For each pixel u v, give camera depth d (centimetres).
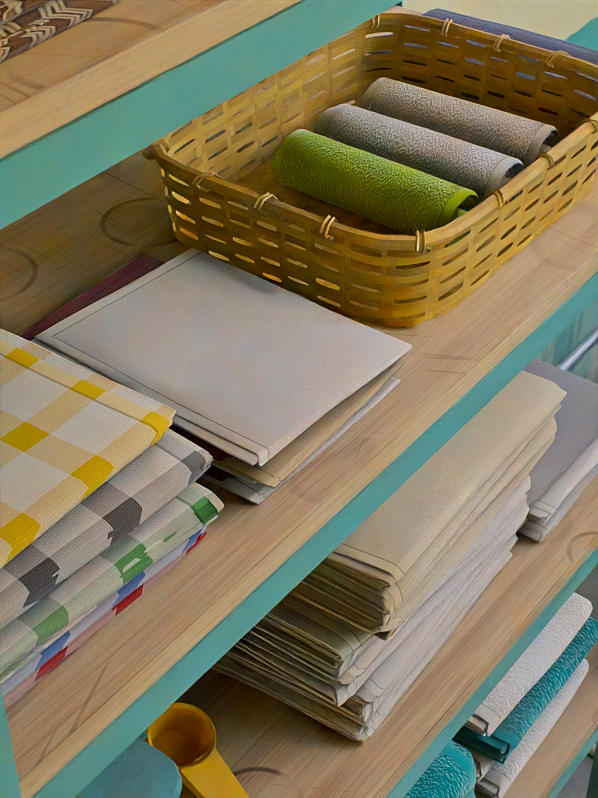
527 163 107.5
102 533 70.3
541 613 124.6
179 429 82.9
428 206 100.3
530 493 126.9
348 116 109.7
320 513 82.1
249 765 109.5
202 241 101.2
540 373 140.9
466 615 121.9
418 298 98.0
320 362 86.8
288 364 86.6
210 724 107.6
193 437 82.3
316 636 102.5
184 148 104.4
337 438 86.2
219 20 58.0
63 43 54.3
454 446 108.4
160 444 75.2
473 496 106.4
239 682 116.0
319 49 114.8
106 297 92.3
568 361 193.6
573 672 157.8
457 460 107.2
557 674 149.3
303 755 110.3
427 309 95.4
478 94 117.3
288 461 81.4
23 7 52.9
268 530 80.2
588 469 131.9
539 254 103.0
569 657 151.2
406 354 93.4
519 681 144.1
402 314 95.0
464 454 107.8
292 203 108.1
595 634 154.3
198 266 95.2
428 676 116.5
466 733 144.0
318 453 85.0
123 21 56.0
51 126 52.3
